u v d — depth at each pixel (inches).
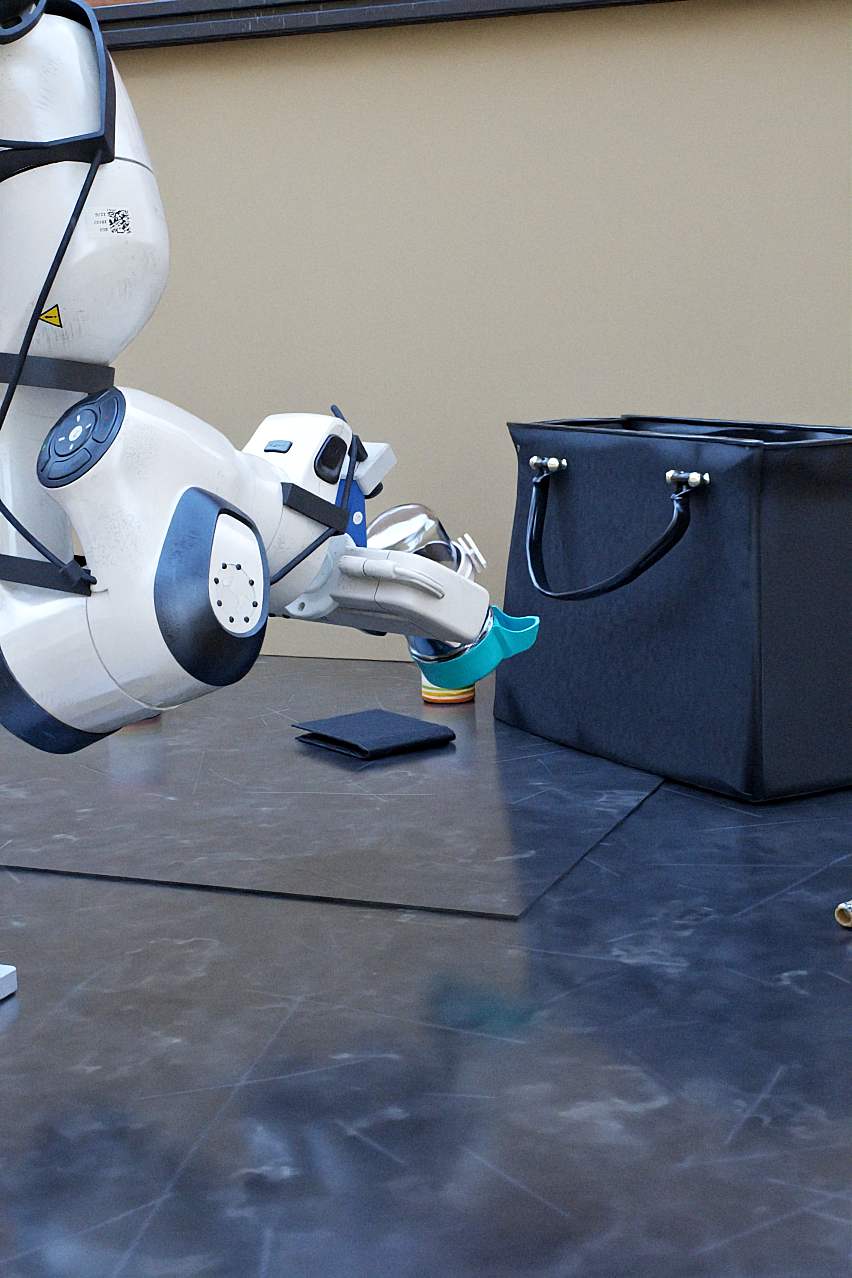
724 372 71.68
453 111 73.90
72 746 43.92
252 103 77.00
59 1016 40.16
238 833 53.39
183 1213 31.24
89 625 41.44
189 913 46.76
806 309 70.14
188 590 40.64
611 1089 35.63
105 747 64.42
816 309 70.00
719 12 69.47
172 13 75.94
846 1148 32.89
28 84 42.33
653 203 71.59
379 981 41.67
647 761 58.69
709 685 56.19
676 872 48.92
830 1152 32.76
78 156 42.01
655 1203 31.10
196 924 45.90
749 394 71.47
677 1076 36.14
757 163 69.89
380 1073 36.69
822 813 54.04
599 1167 32.45
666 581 57.72
